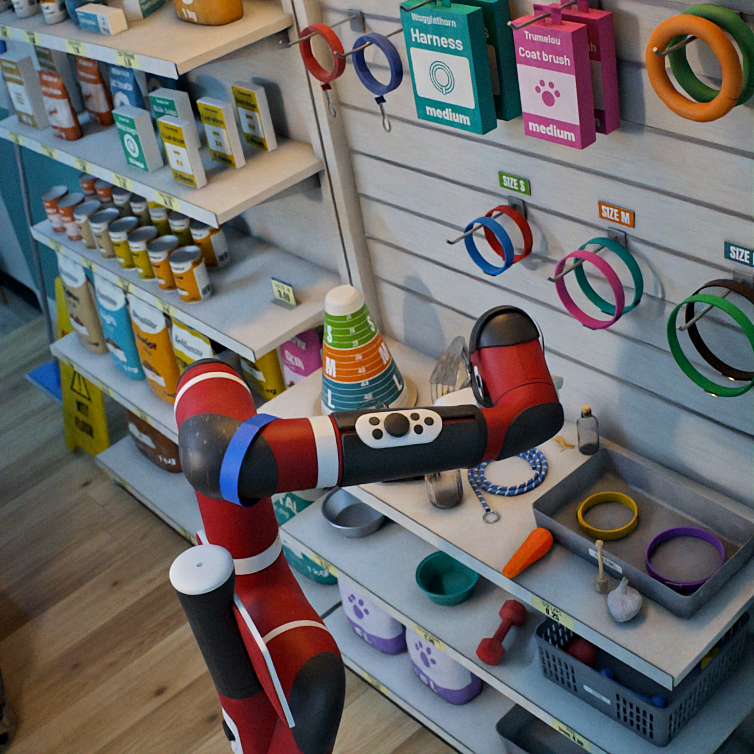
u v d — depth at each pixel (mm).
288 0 2034
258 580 1591
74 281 2971
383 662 2559
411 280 2276
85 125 2663
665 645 1631
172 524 3120
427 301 2271
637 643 1644
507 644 2096
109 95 2600
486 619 2158
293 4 2039
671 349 1660
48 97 2561
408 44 1725
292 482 1315
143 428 3239
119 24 2163
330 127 2154
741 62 1407
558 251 1887
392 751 2499
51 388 3997
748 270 1583
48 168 3655
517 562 1791
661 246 1694
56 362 3955
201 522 3080
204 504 1532
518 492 1962
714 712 1876
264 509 1552
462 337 2153
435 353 2348
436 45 1677
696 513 1819
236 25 2052
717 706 1885
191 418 1334
